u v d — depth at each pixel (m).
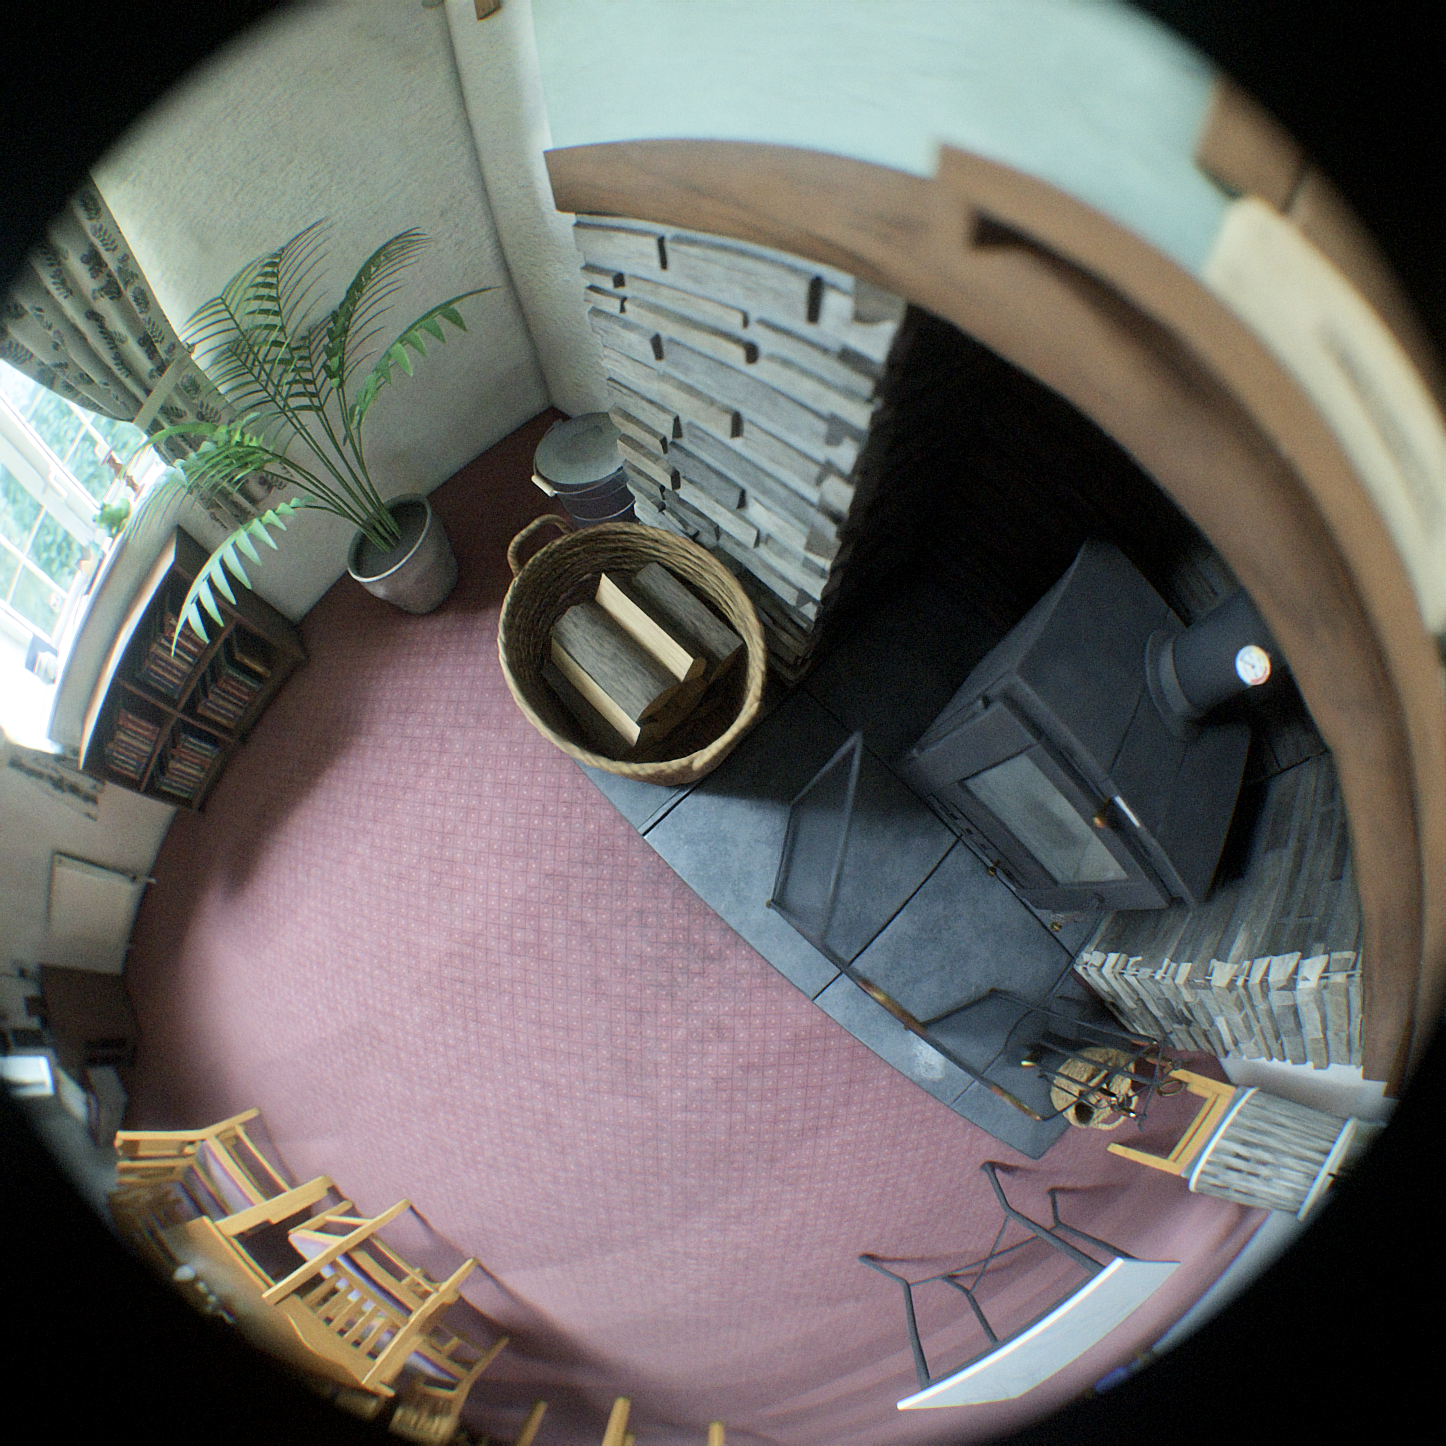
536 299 1.115
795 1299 0.518
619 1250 0.656
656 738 1.028
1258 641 0.301
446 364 1.191
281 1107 0.719
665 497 0.971
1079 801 0.560
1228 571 0.507
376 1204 0.606
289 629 1.290
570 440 1.148
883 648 1.248
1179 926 0.616
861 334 0.372
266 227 0.323
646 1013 0.975
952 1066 0.861
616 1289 0.557
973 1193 0.664
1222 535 0.196
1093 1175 0.555
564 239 0.805
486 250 0.936
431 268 0.863
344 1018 0.923
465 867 1.100
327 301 0.692
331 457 1.102
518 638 0.961
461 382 1.290
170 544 0.678
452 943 1.030
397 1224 0.575
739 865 1.081
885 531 0.842
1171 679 0.485
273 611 1.221
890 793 1.121
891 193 0.207
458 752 1.203
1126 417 0.218
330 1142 0.704
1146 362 0.170
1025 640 0.667
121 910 0.731
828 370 0.438
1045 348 0.234
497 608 1.345
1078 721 0.512
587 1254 0.639
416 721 1.236
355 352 0.904
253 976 0.928
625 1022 0.967
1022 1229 0.516
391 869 1.095
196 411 0.538
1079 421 0.631
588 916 1.059
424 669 1.290
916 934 1.000
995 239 0.143
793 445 0.600
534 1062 0.922
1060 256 0.150
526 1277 0.547
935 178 0.103
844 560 0.757
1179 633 0.496
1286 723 0.462
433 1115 0.830
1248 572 0.185
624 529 0.974
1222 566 0.518
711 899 1.056
